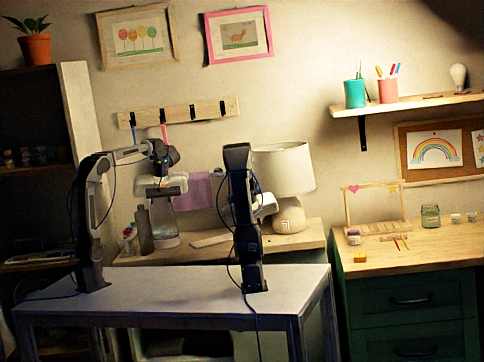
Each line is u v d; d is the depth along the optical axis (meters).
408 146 2.676
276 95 2.675
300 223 2.556
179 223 2.808
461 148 2.664
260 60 2.650
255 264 1.972
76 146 2.426
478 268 2.771
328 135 2.695
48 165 2.492
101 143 2.757
